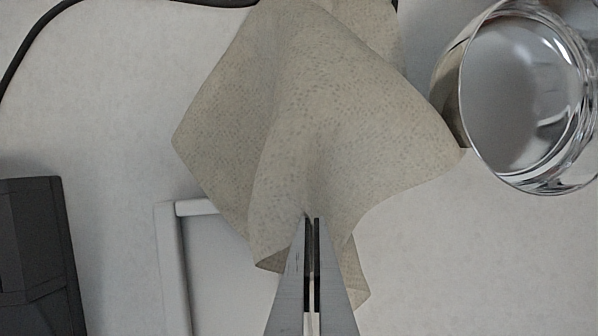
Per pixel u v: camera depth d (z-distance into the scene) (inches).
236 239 11.01
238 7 11.06
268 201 7.09
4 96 12.24
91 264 12.10
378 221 10.98
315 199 7.46
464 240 10.72
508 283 10.62
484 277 10.69
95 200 12.00
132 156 11.80
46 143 12.12
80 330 11.86
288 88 7.22
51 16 11.78
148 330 11.95
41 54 12.03
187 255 11.21
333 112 7.15
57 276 11.34
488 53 9.76
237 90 10.98
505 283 10.63
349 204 8.85
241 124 10.92
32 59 12.07
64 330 11.27
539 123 10.10
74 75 11.92
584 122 10.08
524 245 10.53
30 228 10.65
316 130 6.98
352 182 8.50
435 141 8.24
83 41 11.85
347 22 10.61
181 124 11.09
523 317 10.61
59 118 12.04
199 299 11.21
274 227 7.27
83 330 11.98
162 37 11.54
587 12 9.04
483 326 10.74
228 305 11.11
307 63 7.45
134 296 11.96
